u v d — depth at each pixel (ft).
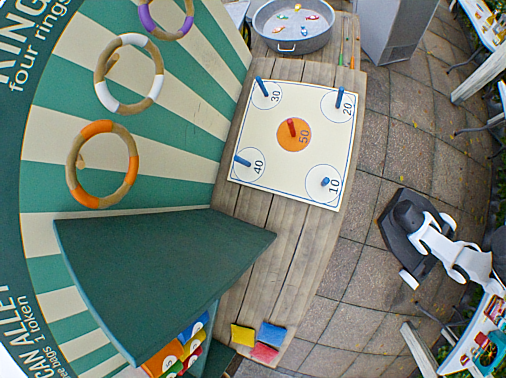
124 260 0.606
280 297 1.868
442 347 1.917
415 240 2.391
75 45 0.369
